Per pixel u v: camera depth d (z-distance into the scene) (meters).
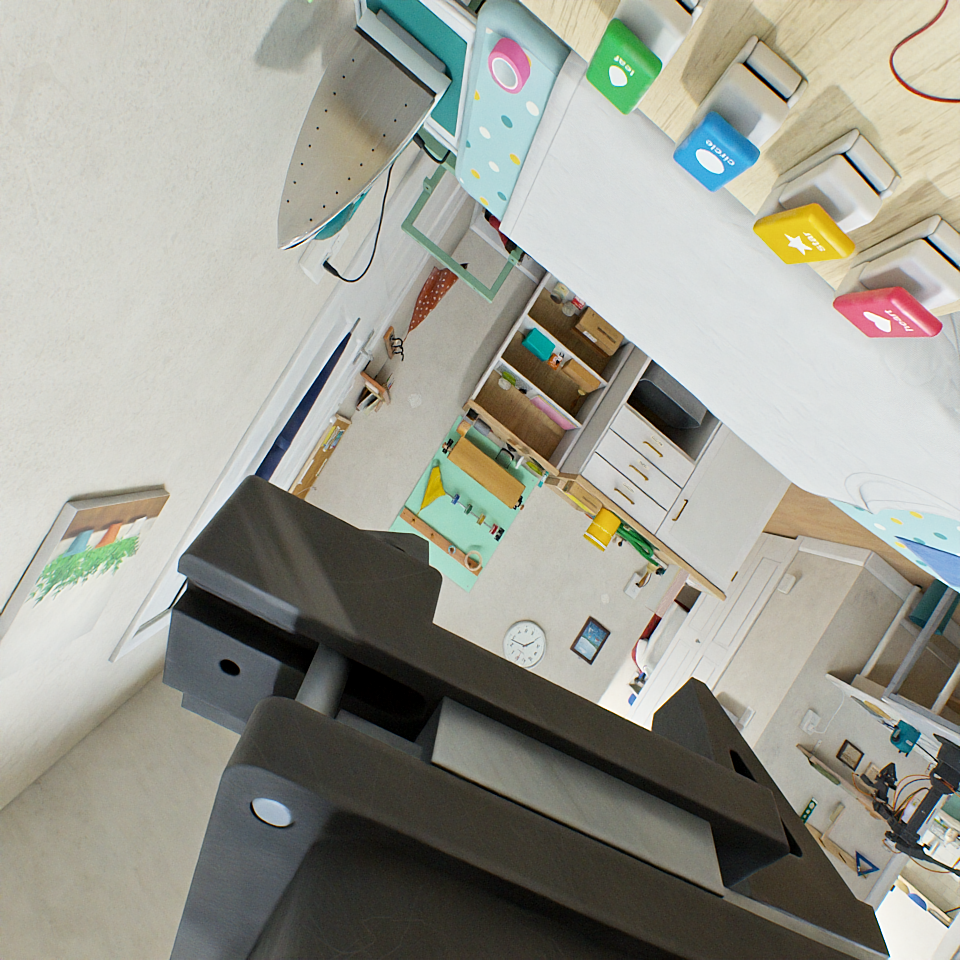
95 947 1.117
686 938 0.055
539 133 0.573
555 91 0.503
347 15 0.712
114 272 0.583
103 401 0.700
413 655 0.065
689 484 2.477
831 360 0.566
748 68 0.316
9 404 0.548
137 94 0.479
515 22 0.482
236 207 0.732
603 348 2.796
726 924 0.058
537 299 2.936
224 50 0.546
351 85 0.590
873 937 0.096
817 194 0.334
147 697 1.860
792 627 3.436
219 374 0.997
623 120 0.484
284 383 1.363
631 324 0.803
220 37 0.531
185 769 1.702
